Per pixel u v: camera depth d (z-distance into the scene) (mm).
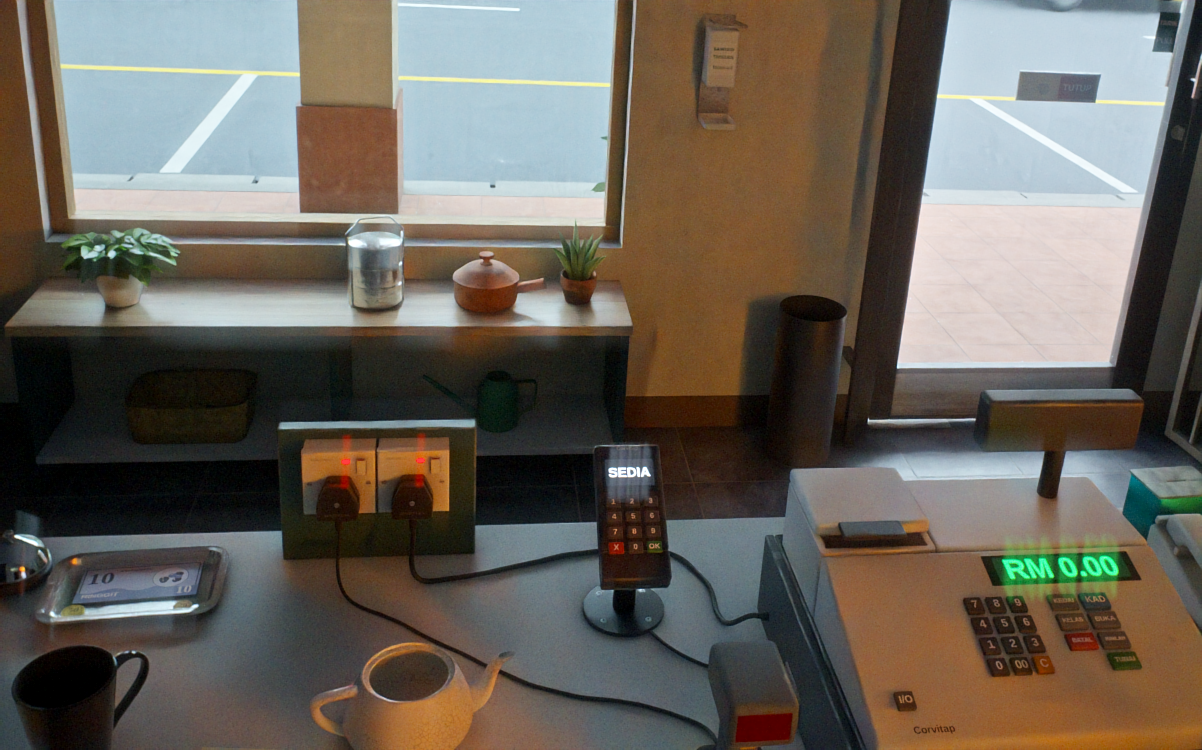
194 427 3149
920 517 1271
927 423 3823
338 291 3262
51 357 3163
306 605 1390
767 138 3406
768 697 1022
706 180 3422
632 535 1331
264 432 3257
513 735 1219
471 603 1414
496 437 3318
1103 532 1301
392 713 1134
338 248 3325
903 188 3529
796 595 1294
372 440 1423
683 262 3501
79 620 1317
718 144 3390
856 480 1334
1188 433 3887
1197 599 1464
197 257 3272
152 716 1209
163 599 1380
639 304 3526
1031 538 1280
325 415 3368
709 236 3485
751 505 3297
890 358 3726
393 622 1372
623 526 1340
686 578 1489
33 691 1125
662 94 3313
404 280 3368
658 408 3659
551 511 3201
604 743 1217
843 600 1181
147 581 1405
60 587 1382
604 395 3572
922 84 3423
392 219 3156
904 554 1239
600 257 3277
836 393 3497
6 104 3056
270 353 3402
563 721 1242
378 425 1432
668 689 1298
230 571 1440
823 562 1221
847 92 3395
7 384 3315
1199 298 3652
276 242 3307
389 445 1415
